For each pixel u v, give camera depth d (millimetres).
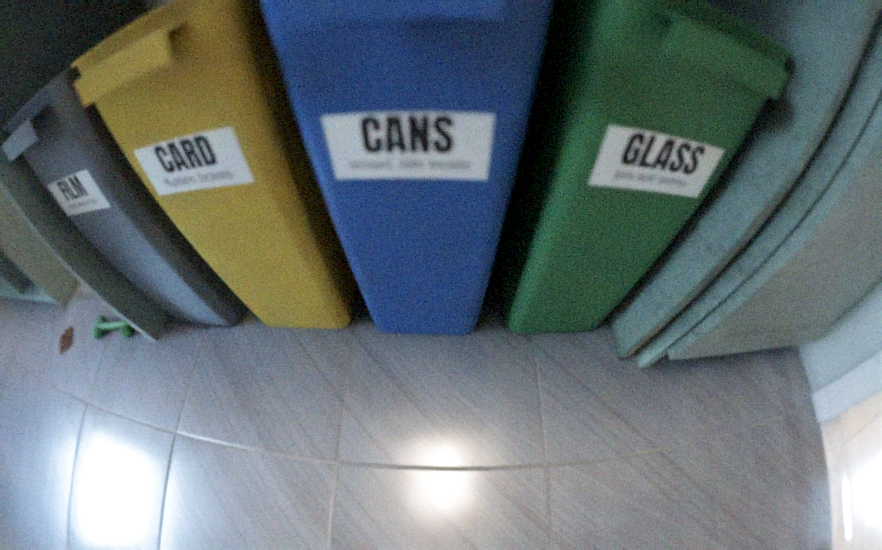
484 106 212
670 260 380
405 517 377
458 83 197
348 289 526
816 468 340
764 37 123
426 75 193
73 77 140
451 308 458
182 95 185
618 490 390
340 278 477
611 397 475
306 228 344
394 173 262
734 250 272
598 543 348
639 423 448
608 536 352
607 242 340
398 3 132
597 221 312
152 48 127
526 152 371
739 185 249
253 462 405
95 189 238
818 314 339
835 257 219
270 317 502
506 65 185
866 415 366
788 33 129
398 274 391
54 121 151
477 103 210
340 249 472
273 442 425
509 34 166
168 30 125
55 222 260
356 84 197
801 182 191
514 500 391
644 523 357
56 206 258
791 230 213
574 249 351
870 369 274
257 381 479
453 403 473
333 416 455
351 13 135
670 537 338
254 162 251
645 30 153
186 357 493
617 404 468
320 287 428
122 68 129
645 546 336
